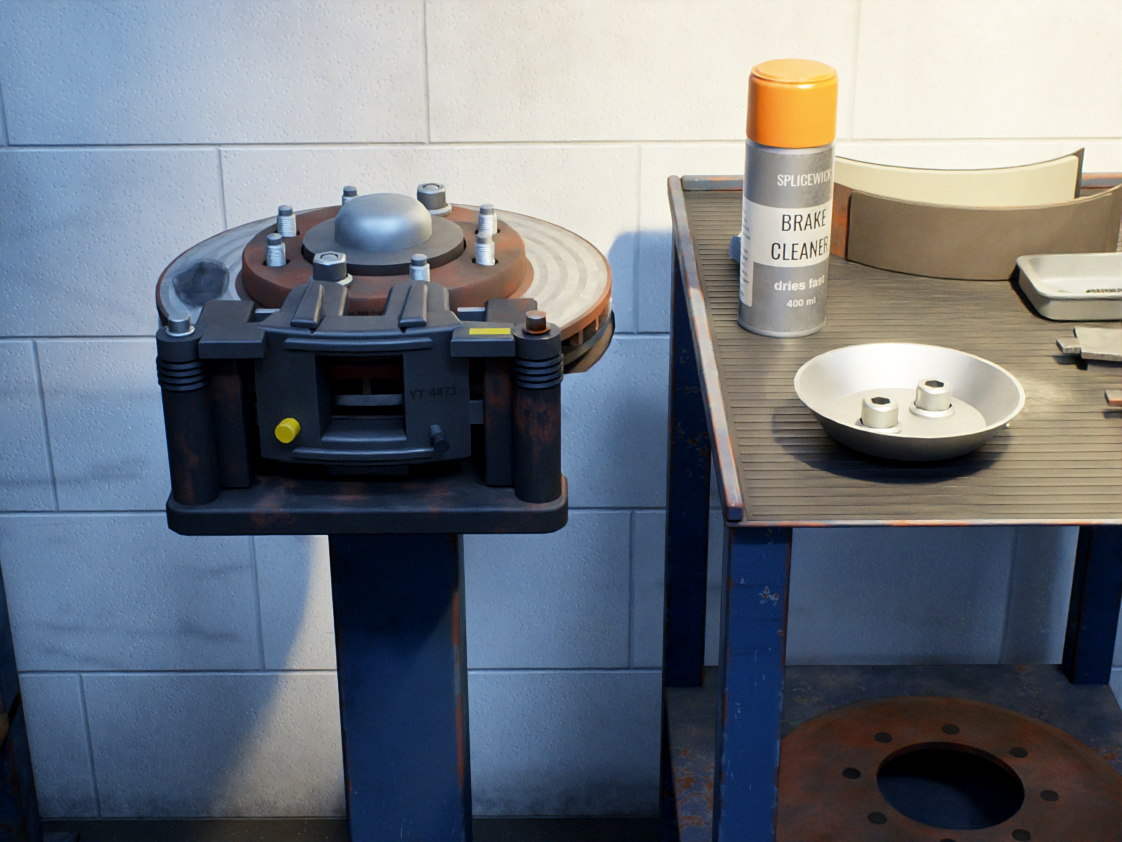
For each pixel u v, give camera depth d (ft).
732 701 4.049
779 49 5.830
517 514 4.107
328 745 6.968
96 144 5.969
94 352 6.282
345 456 4.091
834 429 3.989
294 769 7.015
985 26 5.796
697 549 6.036
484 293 4.412
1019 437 4.126
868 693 6.217
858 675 6.314
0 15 5.791
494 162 5.991
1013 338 4.622
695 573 6.074
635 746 6.965
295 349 4.000
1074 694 6.201
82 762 7.004
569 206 6.054
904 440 3.885
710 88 5.884
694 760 5.890
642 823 7.071
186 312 4.440
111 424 6.397
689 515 5.982
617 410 6.368
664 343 6.261
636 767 7.006
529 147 5.969
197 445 4.064
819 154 4.447
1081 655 6.205
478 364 4.202
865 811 5.163
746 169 4.536
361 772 5.096
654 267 6.144
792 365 4.486
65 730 6.942
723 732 4.090
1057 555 6.607
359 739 5.049
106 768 7.016
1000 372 4.163
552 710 6.897
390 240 4.486
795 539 6.583
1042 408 4.259
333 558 4.816
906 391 4.255
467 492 4.168
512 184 6.022
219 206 6.058
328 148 5.972
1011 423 4.190
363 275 4.441
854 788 5.256
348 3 5.772
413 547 4.792
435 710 5.008
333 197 6.043
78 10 5.784
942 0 5.762
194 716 6.914
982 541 6.584
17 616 6.730
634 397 6.347
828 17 5.786
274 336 4.009
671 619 6.150
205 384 4.021
